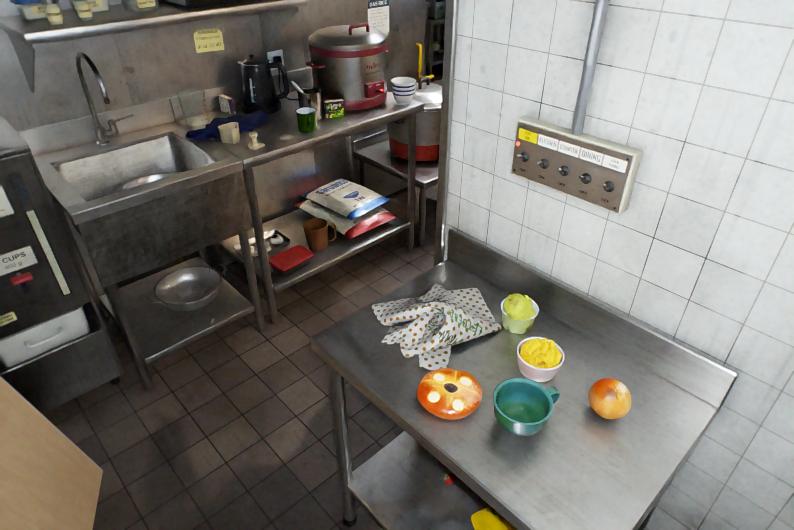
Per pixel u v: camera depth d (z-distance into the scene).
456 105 1.288
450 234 1.465
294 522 1.700
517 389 1.058
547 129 1.093
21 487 1.345
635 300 1.133
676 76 0.901
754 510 1.121
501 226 1.336
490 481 0.940
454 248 1.476
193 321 2.269
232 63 2.418
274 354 2.328
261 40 2.467
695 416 1.056
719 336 1.026
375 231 2.800
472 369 1.163
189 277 2.533
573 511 0.893
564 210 1.177
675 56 0.890
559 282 1.269
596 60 0.978
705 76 0.869
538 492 0.922
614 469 0.959
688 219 0.981
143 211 1.804
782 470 1.039
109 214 1.730
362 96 2.386
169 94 2.283
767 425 1.026
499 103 1.192
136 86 2.179
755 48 0.804
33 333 1.856
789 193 0.846
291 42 2.577
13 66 1.874
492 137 1.245
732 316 0.992
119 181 2.168
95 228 1.718
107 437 1.972
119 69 2.110
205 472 1.850
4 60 1.850
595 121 1.040
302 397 2.126
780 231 0.877
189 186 1.873
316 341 1.239
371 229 2.817
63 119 2.048
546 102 1.103
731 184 0.904
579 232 1.170
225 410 2.074
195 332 2.212
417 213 3.364
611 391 1.016
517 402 1.064
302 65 2.672
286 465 1.872
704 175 0.930
